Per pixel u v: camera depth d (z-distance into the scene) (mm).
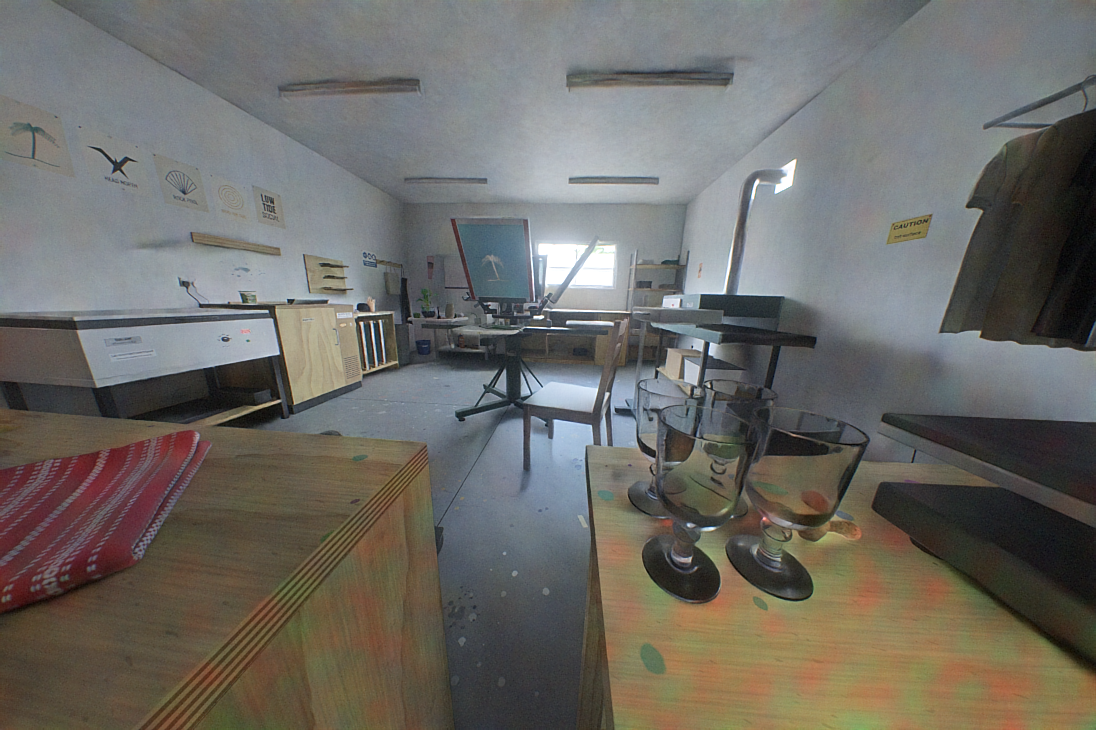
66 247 1629
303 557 155
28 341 1318
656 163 3323
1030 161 844
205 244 2301
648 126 2628
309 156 3184
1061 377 1001
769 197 2662
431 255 5181
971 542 220
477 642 857
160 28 1699
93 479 193
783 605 213
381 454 261
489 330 1692
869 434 1681
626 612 206
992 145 1200
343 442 280
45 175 1540
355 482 220
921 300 1451
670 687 165
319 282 3386
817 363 2070
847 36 1656
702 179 3702
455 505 1435
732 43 1747
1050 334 775
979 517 239
